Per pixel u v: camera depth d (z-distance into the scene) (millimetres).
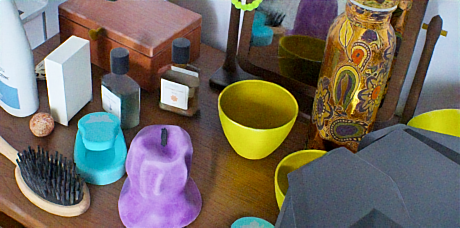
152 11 895
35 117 762
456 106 847
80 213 678
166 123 823
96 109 833
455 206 176
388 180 172
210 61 948
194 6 996
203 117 840
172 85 804
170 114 839
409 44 736
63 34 916
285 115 791
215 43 1015
